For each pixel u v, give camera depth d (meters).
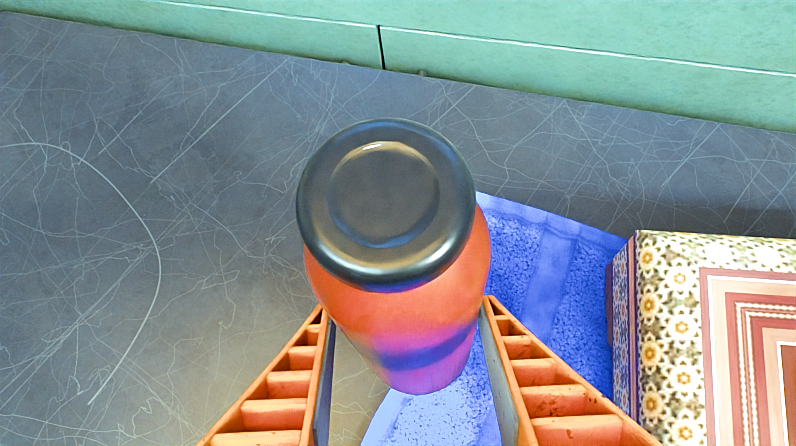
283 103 0.391
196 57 0.405
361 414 0.334
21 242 0.375
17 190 0.385
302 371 0.186
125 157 0.387
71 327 0.358
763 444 0.244
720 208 0.354
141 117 0.395
